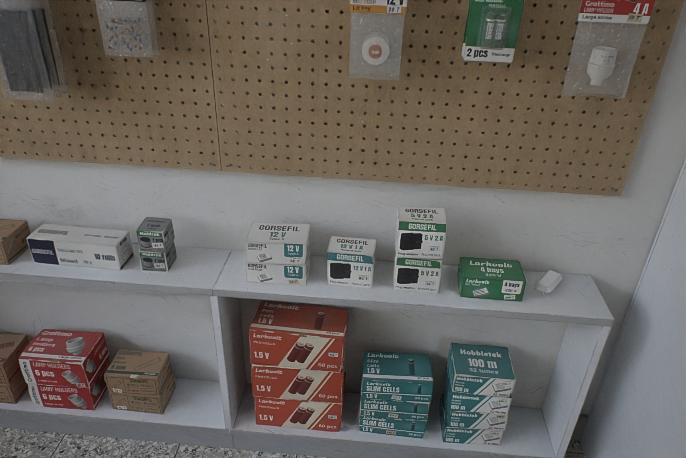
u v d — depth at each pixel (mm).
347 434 1306
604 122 986
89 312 1354
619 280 1180
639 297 1163
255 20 946
